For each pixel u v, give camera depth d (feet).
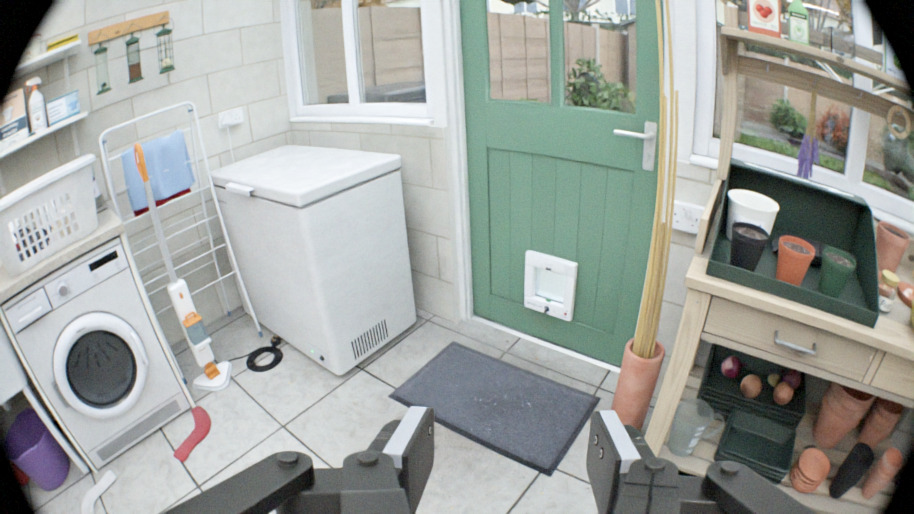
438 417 5.391
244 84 6.696
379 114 6.511
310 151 6.596
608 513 0.317
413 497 0.350
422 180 6.342
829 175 3.078
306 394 5.825
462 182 6.175
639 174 4.672
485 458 4.805
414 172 6.372
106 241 4.005
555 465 4.604
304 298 5.596
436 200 6.340
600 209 5.205
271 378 6.114
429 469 0.428
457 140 5.860
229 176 5.795
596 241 5.424
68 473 3.870
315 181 5.005
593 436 0.414
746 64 2.957
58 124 3.659
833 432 2.917
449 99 5.608
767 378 3.848
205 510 0.213
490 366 6.200
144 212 5.336
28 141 3.303
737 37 2.606
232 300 7.750
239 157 7.107
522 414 5.349
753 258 2.483
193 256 6.842
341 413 5.511
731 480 0.246
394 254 6.241
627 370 4.096
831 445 2.995
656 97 4.148
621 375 4.227
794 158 3.333
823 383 3.677
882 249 2.392
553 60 4.694
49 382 3.412
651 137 4.352
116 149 5.092
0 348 2.748
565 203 5.477
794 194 2.958
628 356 4.046
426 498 4.341
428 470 0.422
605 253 5.412
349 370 6.275
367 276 5.916
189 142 6.193
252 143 7.242
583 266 5.697
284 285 5.846
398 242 6.243
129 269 4.287
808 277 2.452
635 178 4.724
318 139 7.454
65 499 3.461
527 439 4.983
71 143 4.360
